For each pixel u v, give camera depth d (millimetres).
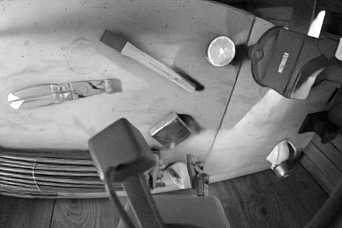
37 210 384
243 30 290
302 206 519
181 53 291
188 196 128
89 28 226
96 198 483
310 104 509
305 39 229
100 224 411
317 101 516
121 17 231
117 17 229
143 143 77
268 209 516
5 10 158
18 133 286
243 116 435
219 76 339
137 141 68
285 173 531
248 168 628
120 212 55
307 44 227
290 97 287
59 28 211
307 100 488
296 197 562
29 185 258
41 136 308
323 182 600
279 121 502
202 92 351
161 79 311
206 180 171
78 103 293
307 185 621
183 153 450
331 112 587
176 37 272
